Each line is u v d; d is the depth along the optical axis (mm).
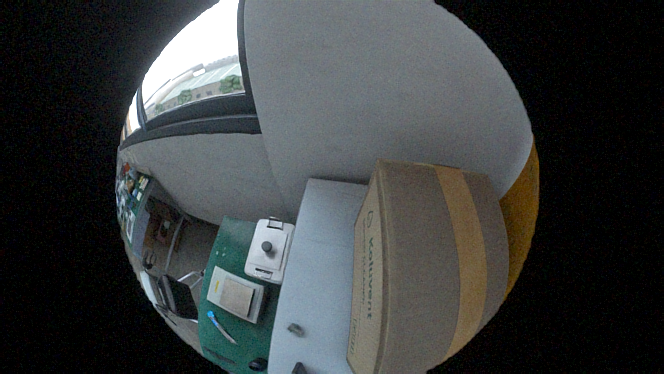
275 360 147
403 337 75
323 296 235
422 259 113
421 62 172
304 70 217
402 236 126
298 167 397
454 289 93
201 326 336
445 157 300
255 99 264
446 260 110
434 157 307
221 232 626
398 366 54
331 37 170
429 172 170
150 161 701
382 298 108
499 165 263
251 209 897
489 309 59
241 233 633
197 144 530
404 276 106
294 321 205
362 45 174
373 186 185
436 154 300
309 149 348
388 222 133
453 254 113
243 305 395
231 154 556
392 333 78
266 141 344
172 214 1459
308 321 206
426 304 90
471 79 155
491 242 113
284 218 911
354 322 173
